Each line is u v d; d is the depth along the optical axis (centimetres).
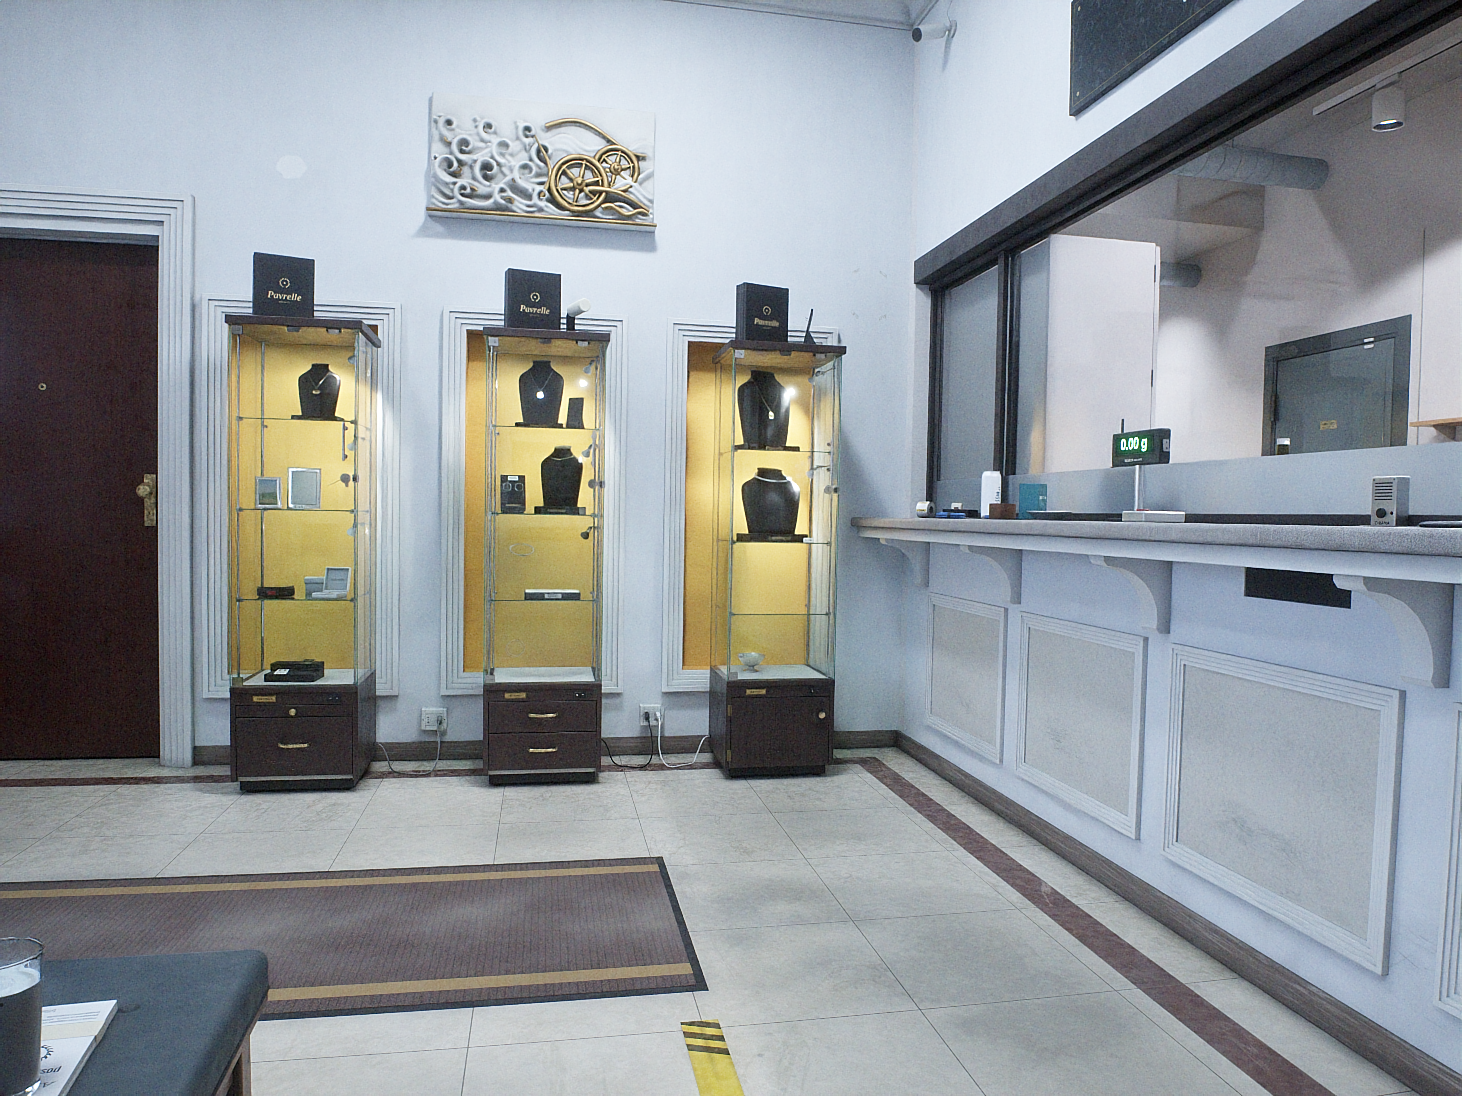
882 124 412.6
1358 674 183.8
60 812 307.8
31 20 347.2
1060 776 291.2
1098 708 271.7
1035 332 337.8
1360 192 547.2
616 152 386.0
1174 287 715.1
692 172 397.6
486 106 377.5
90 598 370.8
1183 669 234.5
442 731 387.9
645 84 392.3
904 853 289.6
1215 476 241.9
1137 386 332.4
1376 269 536.6
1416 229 510.7
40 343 363.3
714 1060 176.5
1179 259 700.5
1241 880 213.2
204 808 316.8
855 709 421.7
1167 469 261.0
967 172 360.5
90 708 372.4
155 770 360.5
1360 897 181.9
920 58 406.8
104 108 353.6
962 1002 199.8
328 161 370.0
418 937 224.3
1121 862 259.7
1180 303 708.2
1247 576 214.4
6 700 366.3
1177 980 210.2
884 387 417.9
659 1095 165.5
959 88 367.8
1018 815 314.5
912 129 415.3
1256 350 630.7
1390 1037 173.0
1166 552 209.2
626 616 400.4
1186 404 701.1
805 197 407.4
